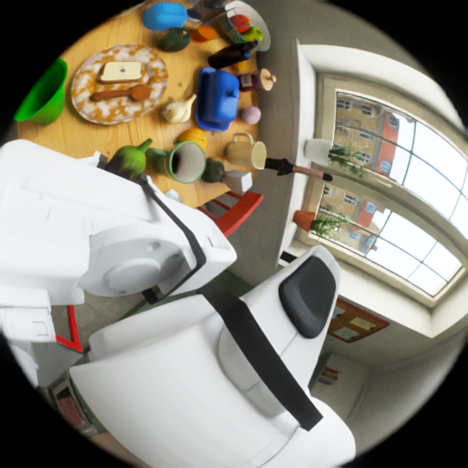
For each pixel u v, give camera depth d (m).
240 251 1.052
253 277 1.141
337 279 0.050
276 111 0.386
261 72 0.204
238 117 0.348
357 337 0.652
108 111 0.106
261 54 0.227
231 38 0.117
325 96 0.355
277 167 0.422
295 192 0.567
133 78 0.094
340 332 0.757
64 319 0.424
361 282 0.659
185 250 0.082
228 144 0.376
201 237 0.120
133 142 0.184
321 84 0.329
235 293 1.188
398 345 0.371
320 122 0.474
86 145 0.114
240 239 0.972
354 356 0.786
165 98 0.176
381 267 0.605
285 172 0.454
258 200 0.450
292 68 0.219
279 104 0.360
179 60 0.127
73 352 0.128
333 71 0.231
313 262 0.051
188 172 0.254
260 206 0.709
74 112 0.059
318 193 0.691
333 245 0.797
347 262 0.780
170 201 0.110
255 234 0.848
